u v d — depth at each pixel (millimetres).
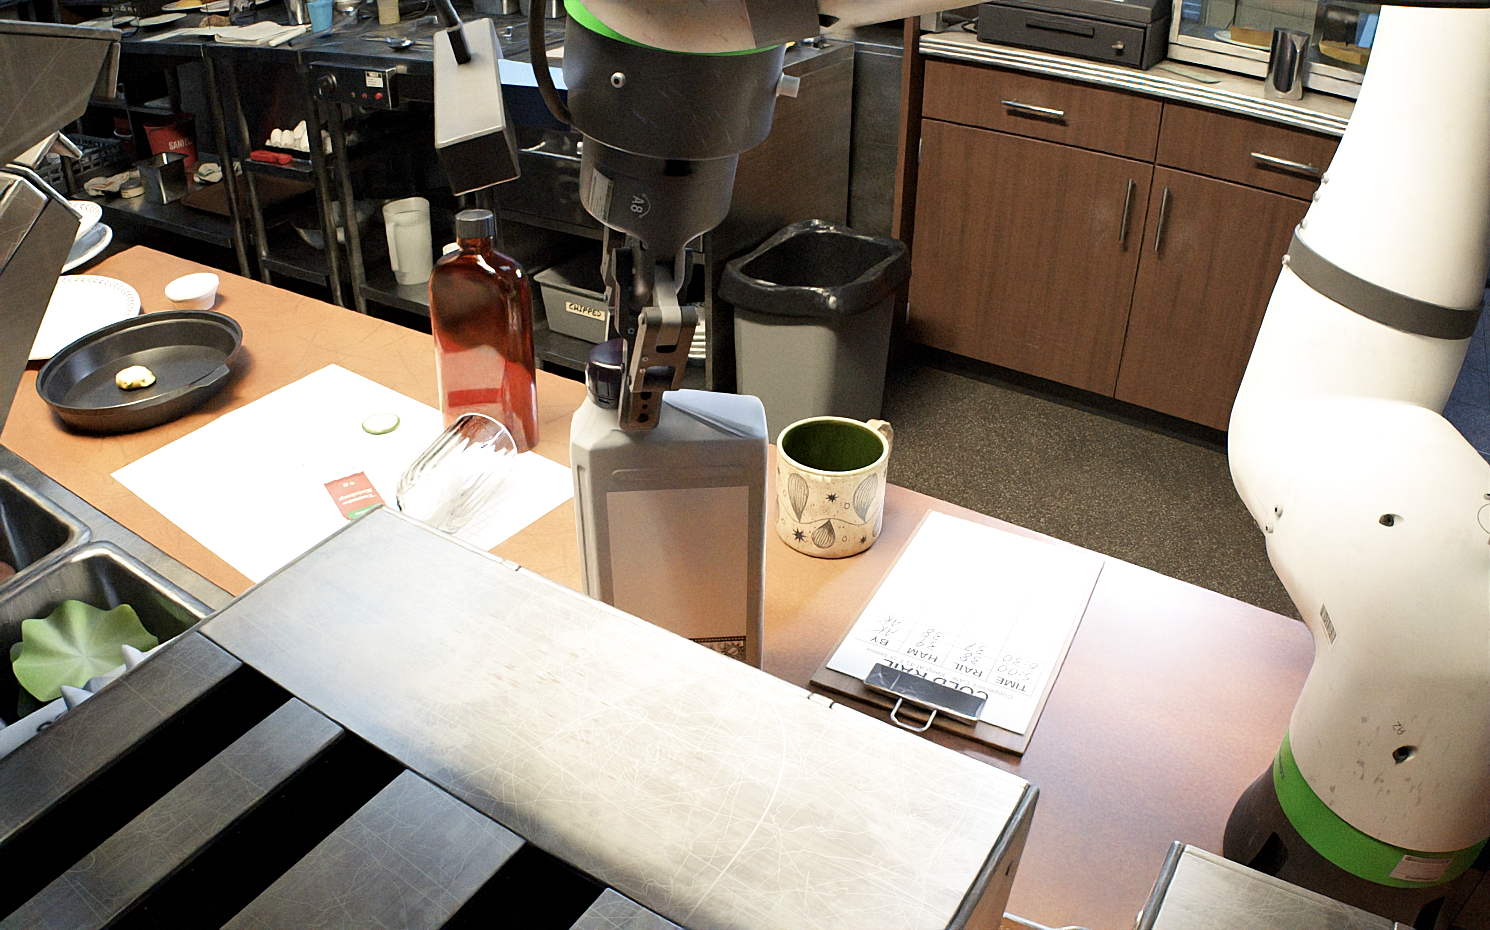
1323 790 513
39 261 456
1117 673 741
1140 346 2574
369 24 2978
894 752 354
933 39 2471
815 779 345
